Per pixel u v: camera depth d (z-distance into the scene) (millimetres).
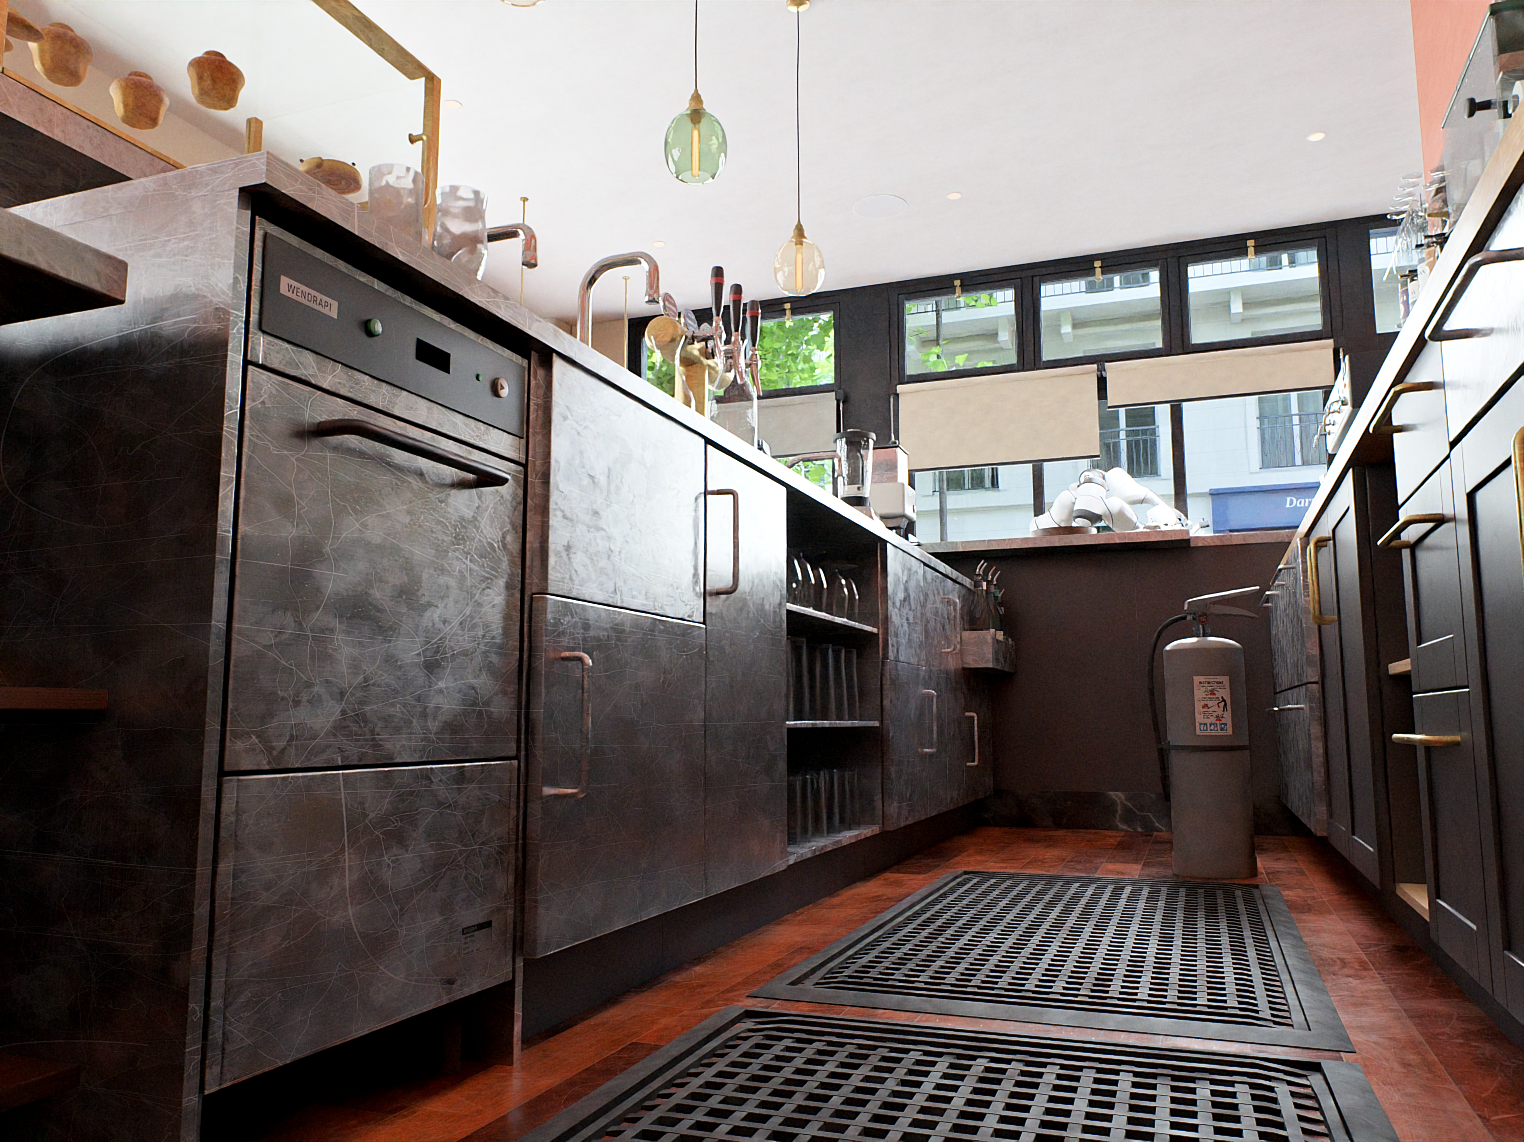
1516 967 1118
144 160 1377
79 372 1058
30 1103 958
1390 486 2037
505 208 6512
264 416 1030
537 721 1403
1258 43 4921
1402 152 5866
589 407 1548
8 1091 895
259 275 1032
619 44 4930
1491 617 1172
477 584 1325
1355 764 2260
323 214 1070
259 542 1017
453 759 1272
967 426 7696
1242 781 2975
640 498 1680
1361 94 5322
